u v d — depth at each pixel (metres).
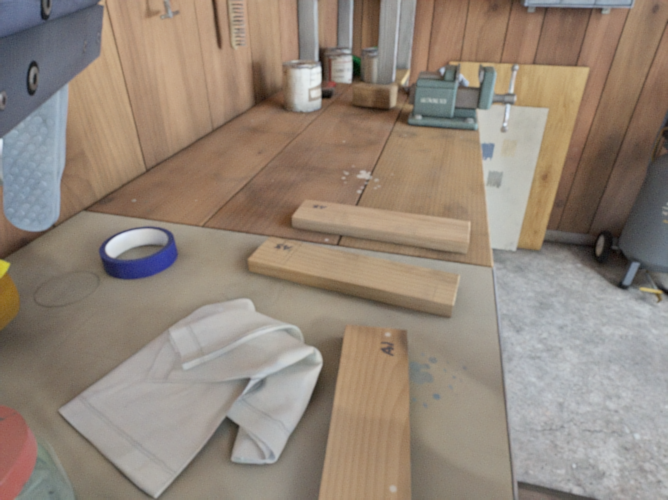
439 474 0.333
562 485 1.260
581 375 1.610
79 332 0.466
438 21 2.012
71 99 0.665
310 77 1.189
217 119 1.103
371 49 1.827
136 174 0.834
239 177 0.828
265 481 0.328
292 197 0.753
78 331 0.467
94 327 0.473
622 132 2.057
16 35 0.094
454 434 0.362
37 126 0.178
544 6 1.879
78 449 0.350
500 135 2.143
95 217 0.690
